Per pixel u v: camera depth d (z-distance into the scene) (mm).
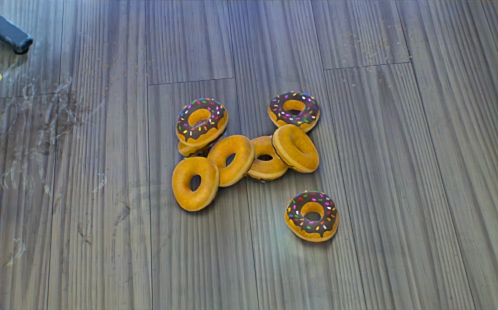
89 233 2100
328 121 2266
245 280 2008
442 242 2044
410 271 2003
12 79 2398
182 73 2384
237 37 2452
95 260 2056
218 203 2134
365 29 2449
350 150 2209
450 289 1973
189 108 2154
